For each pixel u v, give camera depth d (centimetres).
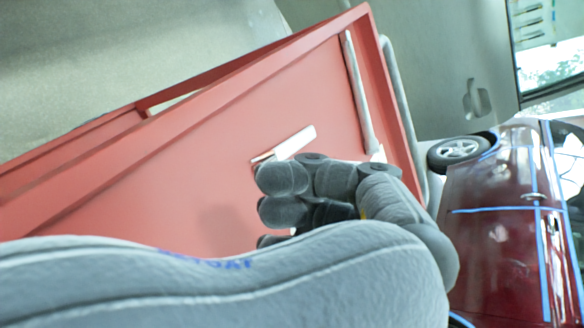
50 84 80.0
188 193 18.3
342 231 6.2
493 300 195.0
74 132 60.6
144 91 100.3
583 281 355.7
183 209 17.9
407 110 51.9
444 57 106.0
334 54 35.3
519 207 250.8
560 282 189.5
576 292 182.9
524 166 294.1
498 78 111.1
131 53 97.9
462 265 227.6
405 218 8.1
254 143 23.3
